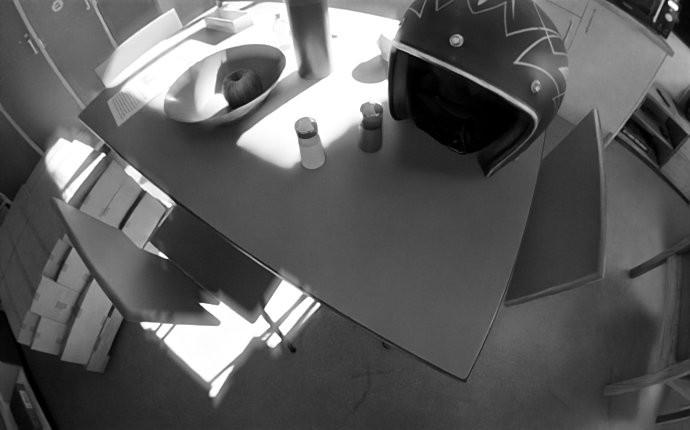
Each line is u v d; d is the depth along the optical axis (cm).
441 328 32.0
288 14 40.9
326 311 105.2
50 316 65.8
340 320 103.5
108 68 67.4
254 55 51.3
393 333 32.2
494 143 33.1
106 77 68.5
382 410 88.2
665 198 119.1
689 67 68.4
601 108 118.8
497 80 23.2
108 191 83.6
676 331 53.8
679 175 108.1
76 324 76.9
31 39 60.4
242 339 101.2
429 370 93.5
